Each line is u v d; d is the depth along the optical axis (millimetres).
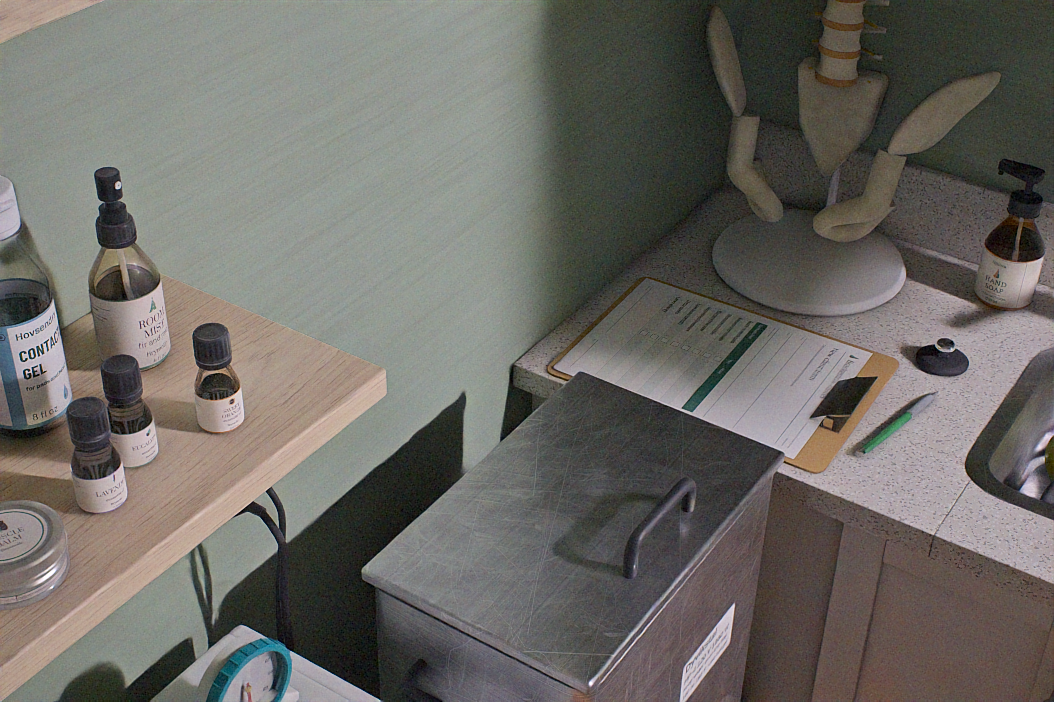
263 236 1187
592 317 1698
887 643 1551
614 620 1200
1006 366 1634
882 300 1723
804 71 1685
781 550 1586
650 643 1239
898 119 1788
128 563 843
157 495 891
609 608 1211
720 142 1909
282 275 1225
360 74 1223
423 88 1306
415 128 1316
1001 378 1616
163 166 1065
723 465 1361
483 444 1633
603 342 1651
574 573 1243
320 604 1454
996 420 1552
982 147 1745
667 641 1275
